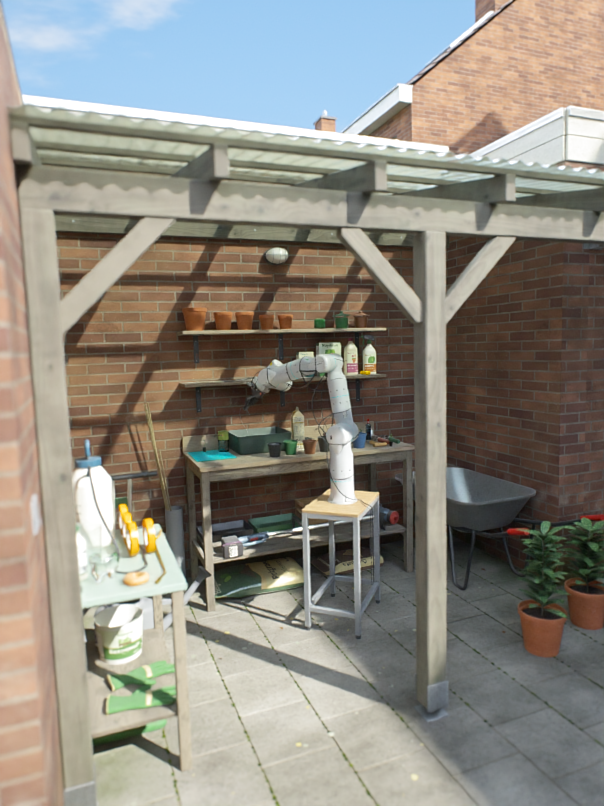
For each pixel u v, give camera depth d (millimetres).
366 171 1904
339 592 3414
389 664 2627
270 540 3499
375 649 2760
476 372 3970
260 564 3649
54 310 1607
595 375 3373
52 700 1585
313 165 3751
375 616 3097
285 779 1944
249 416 3757
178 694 1962
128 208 1669
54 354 1617
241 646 2826
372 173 1867
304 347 3858
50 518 1651
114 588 1897
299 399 3878
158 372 3517
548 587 2609
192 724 2245
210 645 2849
